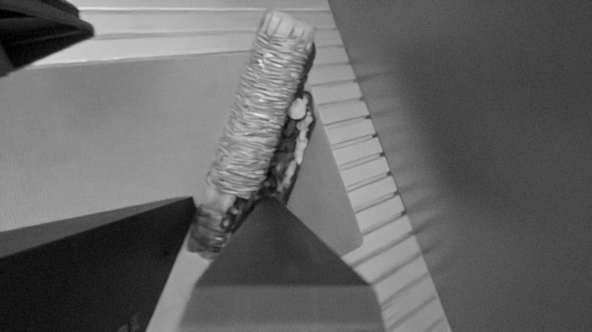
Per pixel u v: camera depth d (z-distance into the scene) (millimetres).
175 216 101
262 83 107
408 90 368
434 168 363
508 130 268
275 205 94
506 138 272
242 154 111
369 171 427
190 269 294
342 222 383
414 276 413
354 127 437
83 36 216
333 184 392
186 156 321
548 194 251
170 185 306
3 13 164
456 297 387
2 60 168
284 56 106
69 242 53
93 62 312
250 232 56
